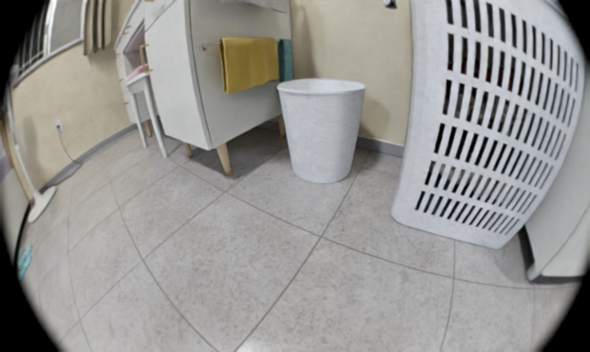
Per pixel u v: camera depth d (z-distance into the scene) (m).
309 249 0.367
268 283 0.303
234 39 0.377
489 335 0.108
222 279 0.304
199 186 0.559
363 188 0.521
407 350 0.163
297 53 0.663
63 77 0.489
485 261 0.252
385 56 0.512
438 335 0.166
